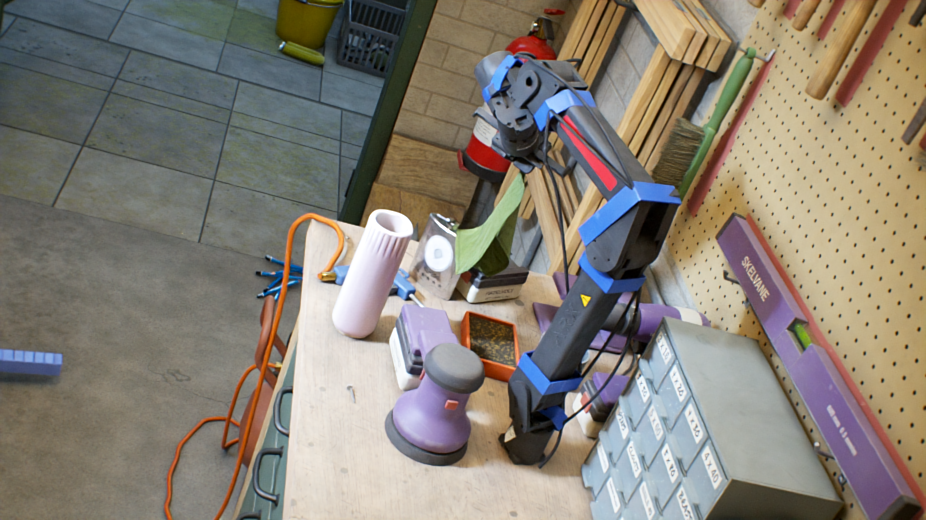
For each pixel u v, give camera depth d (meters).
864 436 1.157
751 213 1.568
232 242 3.345
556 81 1.353
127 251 3.111
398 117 2.989
